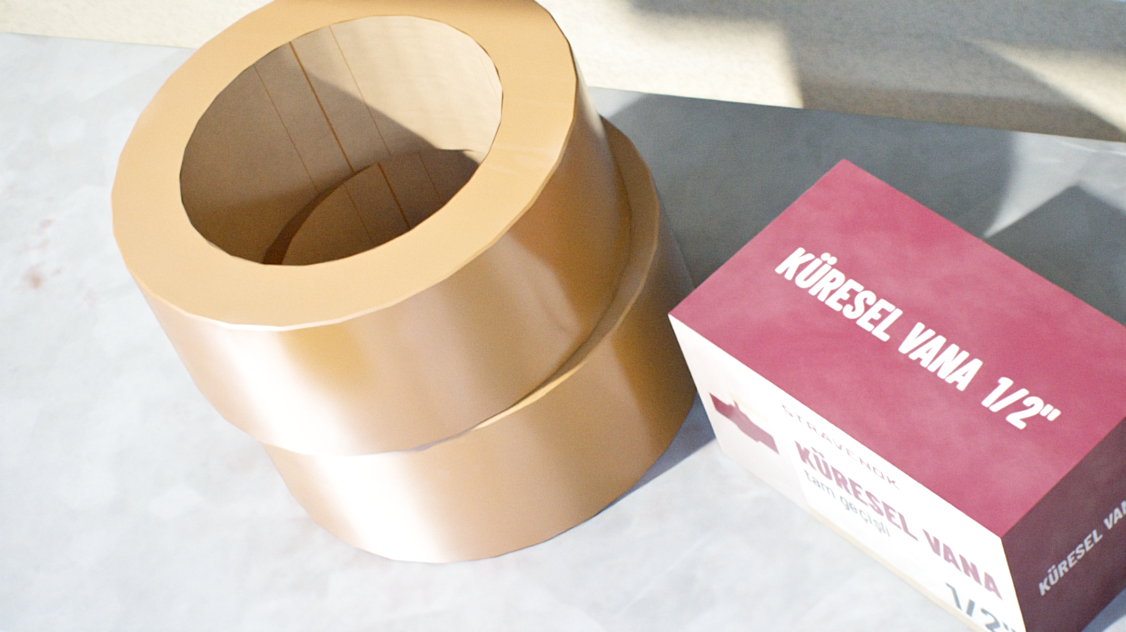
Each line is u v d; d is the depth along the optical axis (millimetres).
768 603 631
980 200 690
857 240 624
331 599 666
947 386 591
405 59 664
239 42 663
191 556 686
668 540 650
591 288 630
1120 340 586
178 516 696
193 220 637
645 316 644
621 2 770
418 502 645
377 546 667
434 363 610
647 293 643
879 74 752
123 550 694
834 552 635
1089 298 661
